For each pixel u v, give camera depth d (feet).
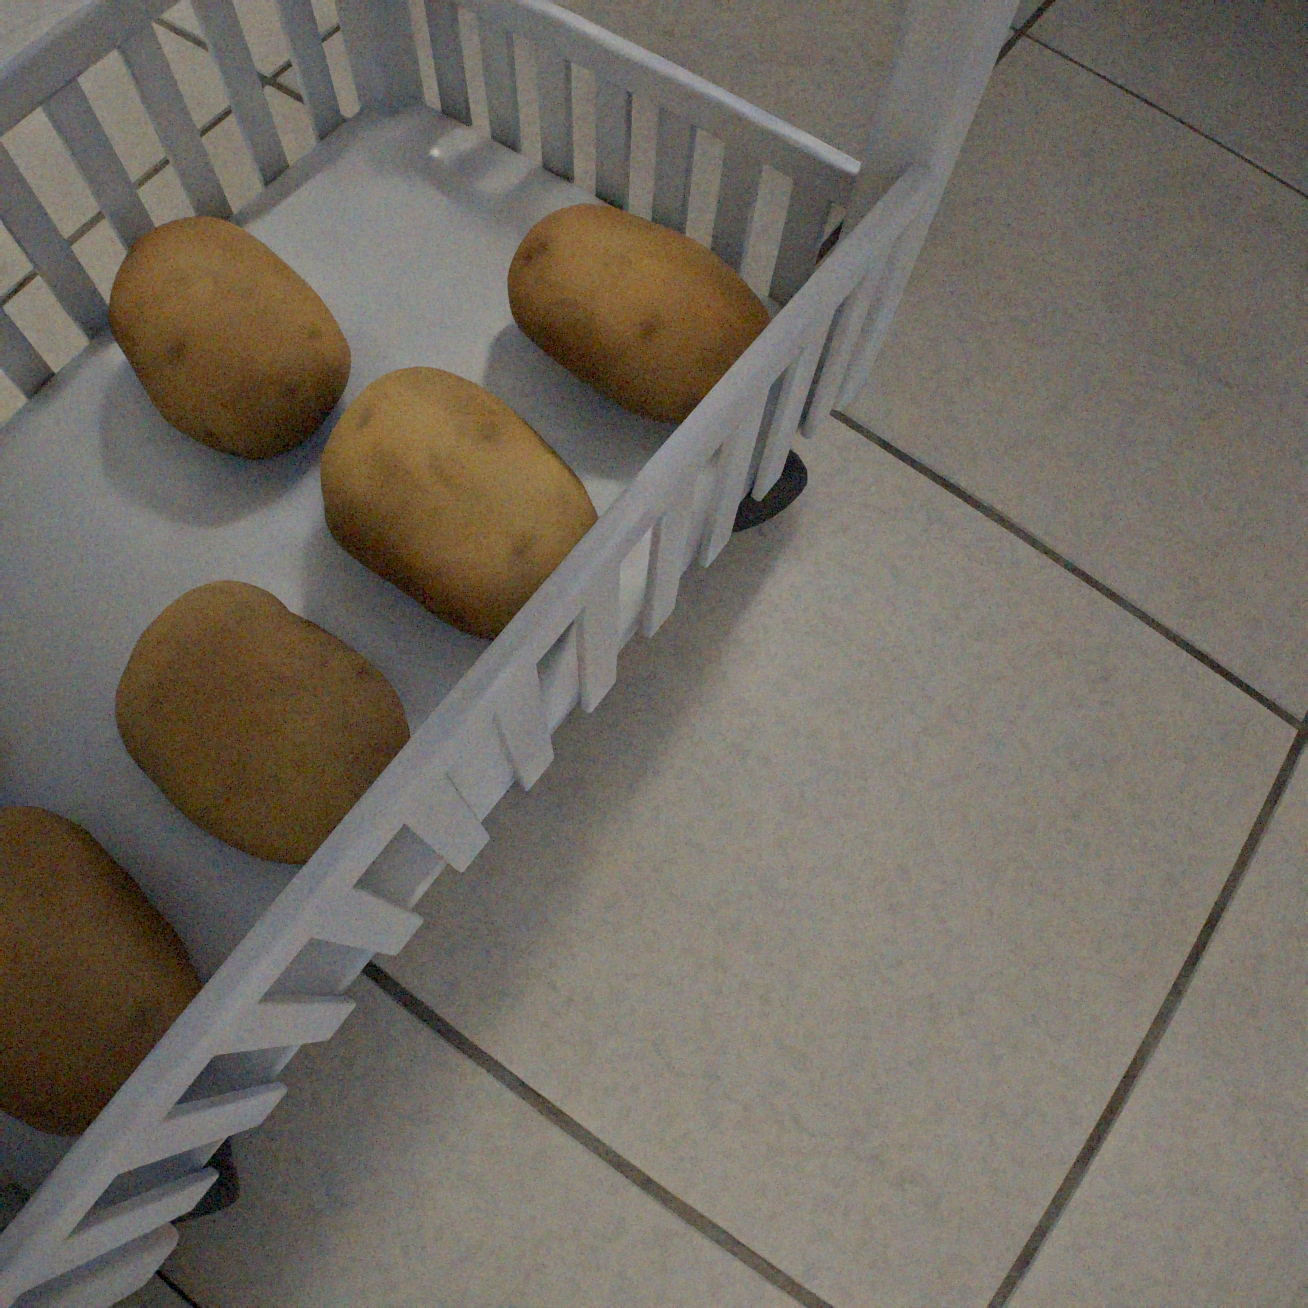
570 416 1.138
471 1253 1.072
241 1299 1.041
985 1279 1.079
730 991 1.185
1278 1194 1.115
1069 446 1.464
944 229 1.598
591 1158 1.114
